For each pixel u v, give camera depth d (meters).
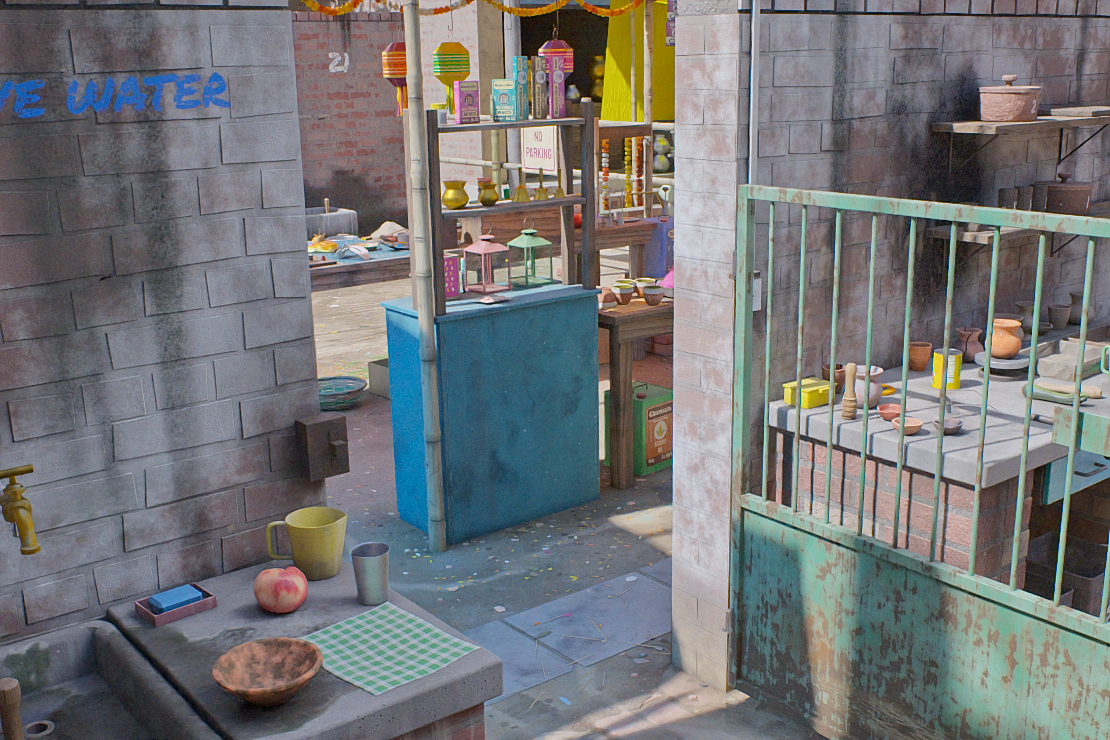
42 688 2.093
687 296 3.251
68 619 2.179
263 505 2.381
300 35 10.680
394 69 6.363
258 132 2.222
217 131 2.176
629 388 4.938
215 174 2.189
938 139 3.528
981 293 3.835
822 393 3.200
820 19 3.117
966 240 3.474
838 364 3.335
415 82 4.000
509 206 4.375
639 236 6.903
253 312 2.287
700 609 3.439
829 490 2.941
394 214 11.637
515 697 3.419
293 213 2.301
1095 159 4.118
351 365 7.166
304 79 10.786
